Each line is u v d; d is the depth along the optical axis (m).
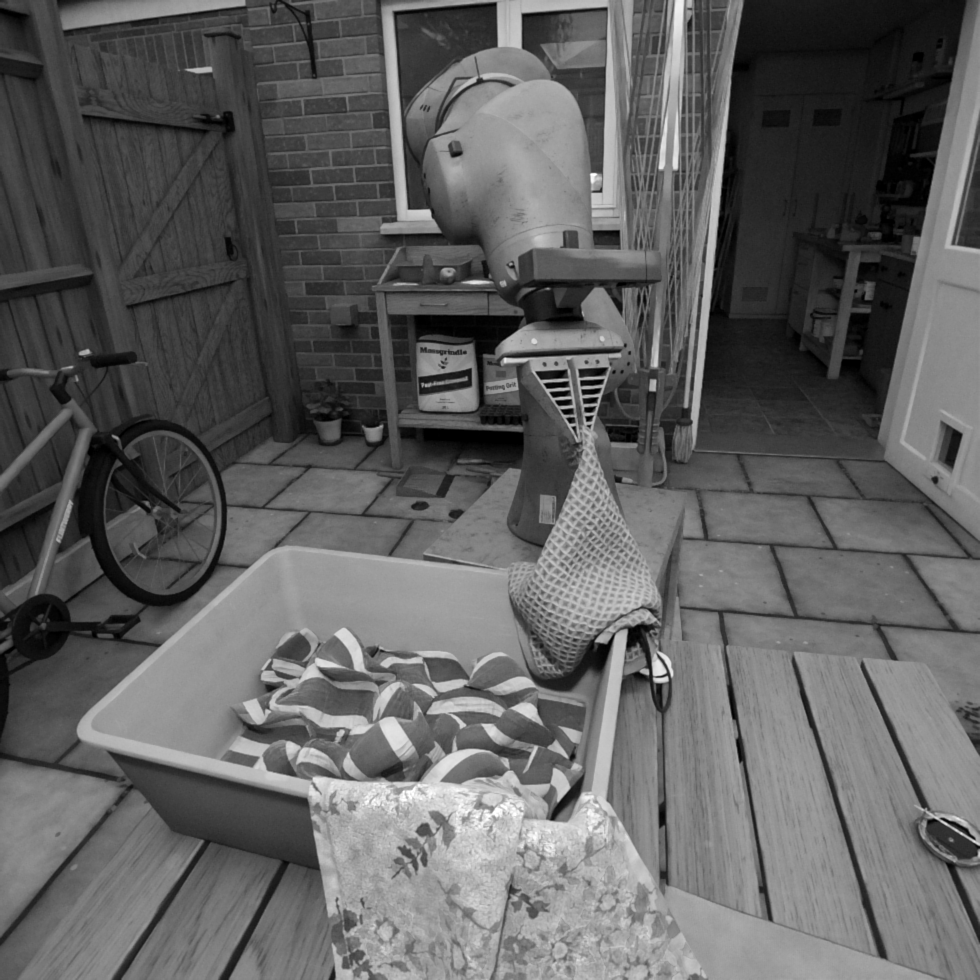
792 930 0.452
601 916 0.388
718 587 2.135
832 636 1.884
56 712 1.674
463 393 3.093
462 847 0.379
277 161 3.083
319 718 0.622
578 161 0.585
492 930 0.367
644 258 0.546
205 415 2.914
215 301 2.930
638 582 0.606
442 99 0.799
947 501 2.545
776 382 4.359
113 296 2.235
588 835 0.384
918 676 0.690
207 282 2.831
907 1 4.018
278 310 3.315
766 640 1.878
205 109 2.728
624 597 0.582
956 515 2.483
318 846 0.416
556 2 2.635
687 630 1.931
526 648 0.658
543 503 1.229
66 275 2.061
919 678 0.687
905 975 0.420
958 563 2.223
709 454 3.206
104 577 2.292
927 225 2.838
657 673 0.697
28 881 1.240
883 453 3.148
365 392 3.496
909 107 4.554
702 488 2.847
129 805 1.405
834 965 0.429
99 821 1.375
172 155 2.585
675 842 0.522
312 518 2.678
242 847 0.519
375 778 0.552
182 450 2.742
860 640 1.862
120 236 2.351
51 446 2.095
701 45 1.408
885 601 2.034
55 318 2.071
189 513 2.753
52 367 2.077
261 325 3.235
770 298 6.382
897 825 0.527
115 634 1.647
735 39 1.382
